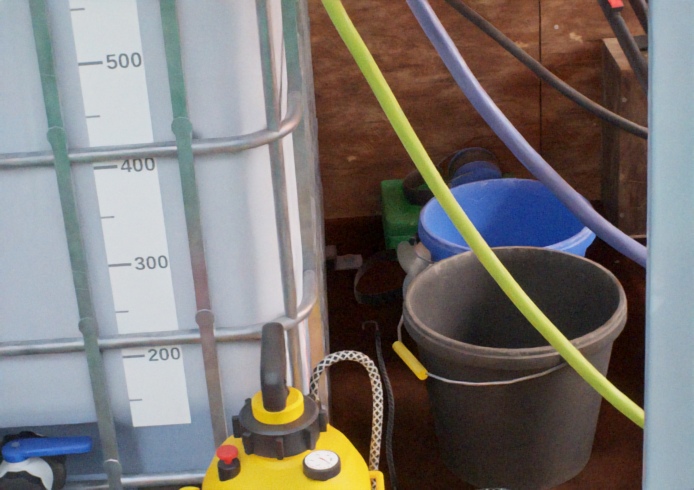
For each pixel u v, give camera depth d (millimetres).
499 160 2891
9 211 1611
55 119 1540
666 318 870
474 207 2467
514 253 2189
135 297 1665
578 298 2161
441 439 2113
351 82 2806
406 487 2102
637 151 2696
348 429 2247
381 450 2191
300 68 1671
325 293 2386
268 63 1546
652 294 865
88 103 1556
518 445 2018
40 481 1813
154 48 1532
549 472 2057
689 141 829
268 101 1566
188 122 1546
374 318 2557
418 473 2131
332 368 2414
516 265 2194
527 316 1593
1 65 1534
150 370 1709
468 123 2853
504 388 1962
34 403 1725
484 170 2721
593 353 1948
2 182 1595
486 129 2860
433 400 2078
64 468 1870
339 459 1553
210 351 1675
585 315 2155
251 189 1629
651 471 909
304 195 1745
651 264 858
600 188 2925
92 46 1528
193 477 1756
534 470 2048
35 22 1491
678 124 825
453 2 2277
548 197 2440
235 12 1537
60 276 1650
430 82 2812
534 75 2813
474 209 2468
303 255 1781
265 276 1684
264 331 1572
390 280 2681
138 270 1649
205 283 1635
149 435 1751
